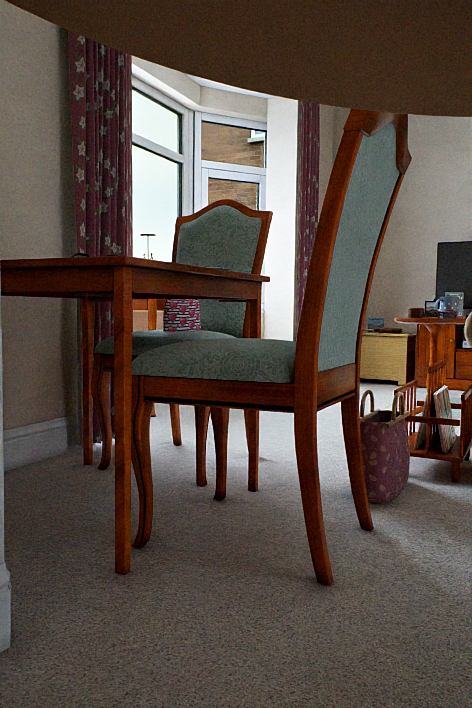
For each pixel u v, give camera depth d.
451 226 4.982
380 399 4.054
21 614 1.156
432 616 1.167
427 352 4.672
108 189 2.447
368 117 1.180
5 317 2.156
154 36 0.379
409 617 1.161
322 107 5.083
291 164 4.632
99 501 1.830
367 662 1.012
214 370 1.360
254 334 1.902
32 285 1.395
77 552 1.447
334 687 0.944
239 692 0.928
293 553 1.454
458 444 2.279
